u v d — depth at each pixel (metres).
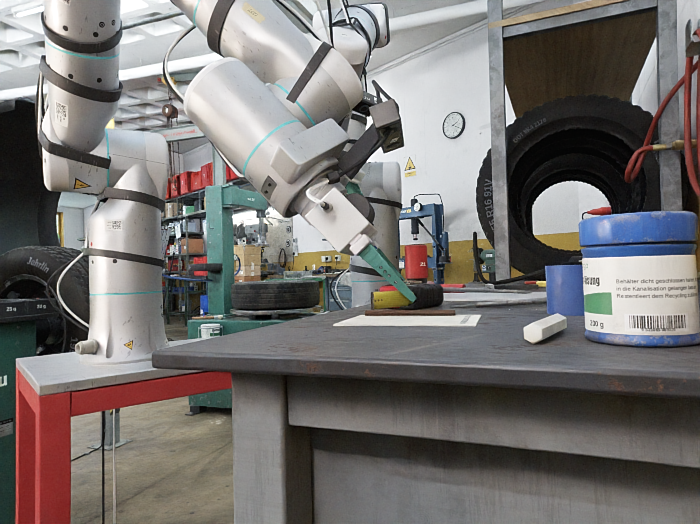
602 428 0.272
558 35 1.601
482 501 0.330
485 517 0.329
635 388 0.235
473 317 0.479
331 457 0.370
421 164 6.437
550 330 0.329
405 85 6.626
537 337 0.314
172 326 9.465
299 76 0.717
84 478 2.465
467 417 0.297
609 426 0.270
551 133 1.747
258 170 0.618
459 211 6.015
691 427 0.257
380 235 1.290
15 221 2.404
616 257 0.304
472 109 5.874
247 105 0.616
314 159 0.592
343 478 0.366
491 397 0.293
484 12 5.111
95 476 2.482
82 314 1.871
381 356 0.289
